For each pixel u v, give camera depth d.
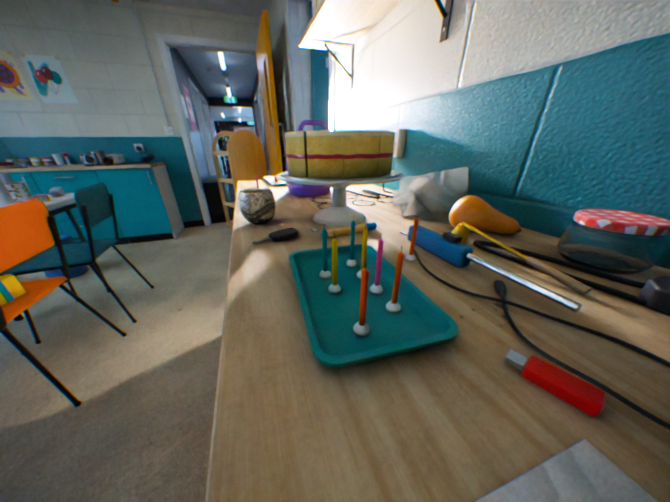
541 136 0.426
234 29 2.594
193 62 3.956
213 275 2.047
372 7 0.726
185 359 1.238
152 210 2.628
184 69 3.750
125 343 1.345
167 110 2.699
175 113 2.733
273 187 0.979
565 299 0.216
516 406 0.152
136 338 1.379
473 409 0.151
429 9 0.610
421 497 0.113
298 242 0.416
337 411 0.150
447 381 0.169
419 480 0.119
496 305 0.247
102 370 1.183
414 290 0.248
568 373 0.161
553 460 0.125
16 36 2.149
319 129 2.187
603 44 0.339
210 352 1.279
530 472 0.121
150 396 1.056
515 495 0.113
